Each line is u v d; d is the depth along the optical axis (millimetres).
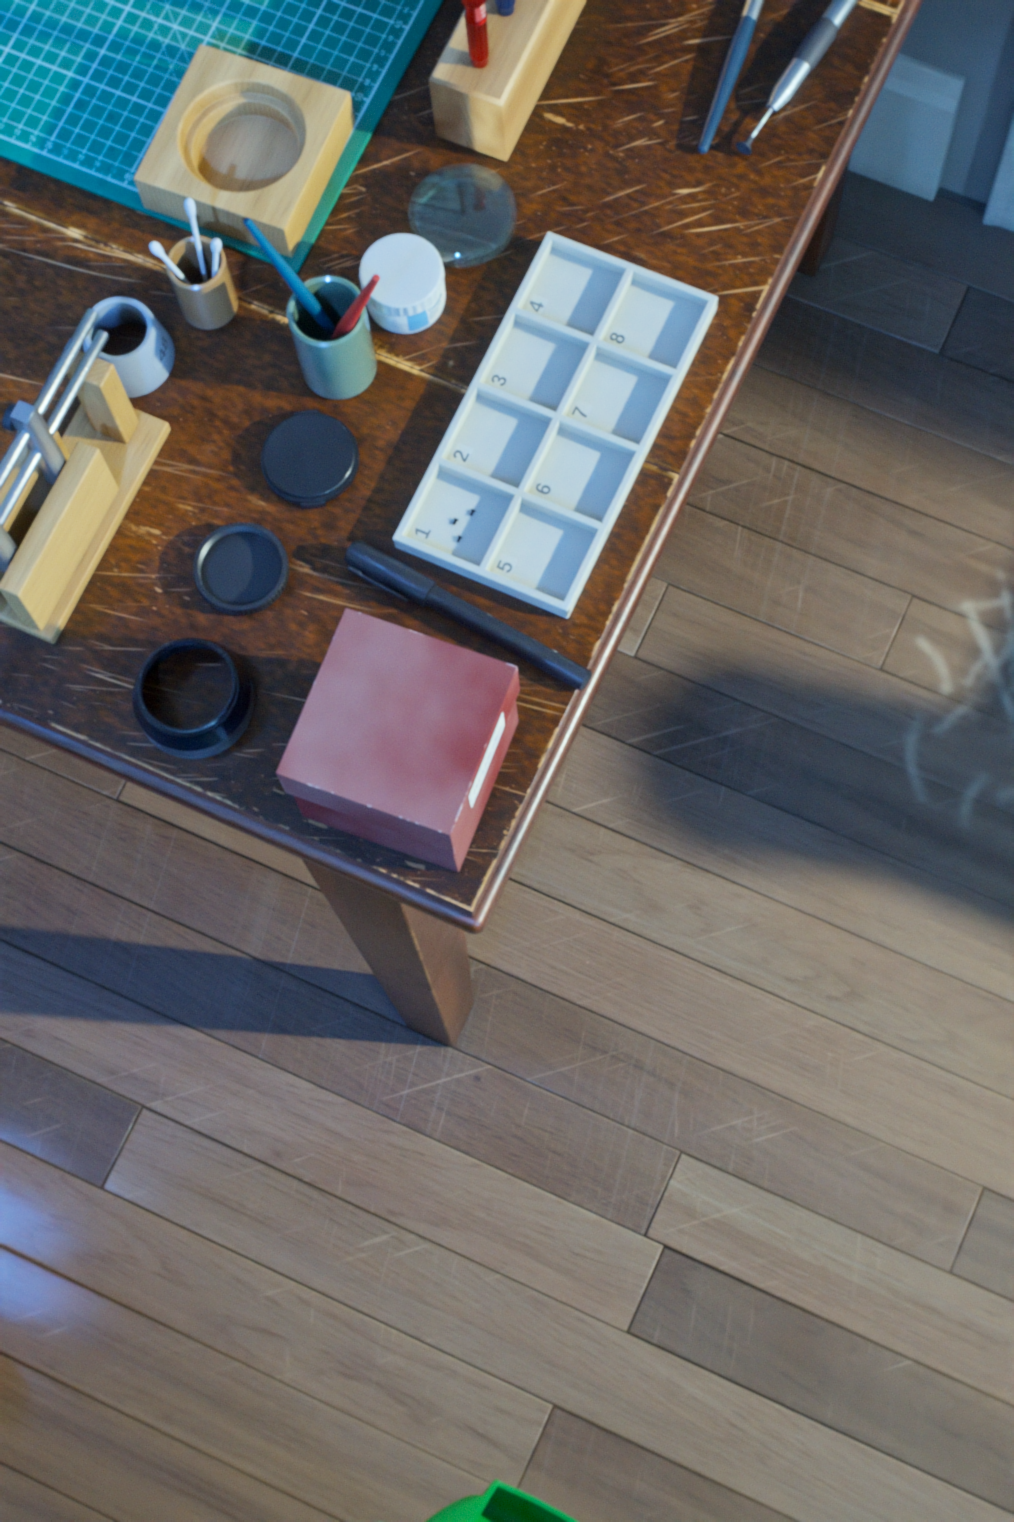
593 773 1955
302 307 1202
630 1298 1827
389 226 1267
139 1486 1804
